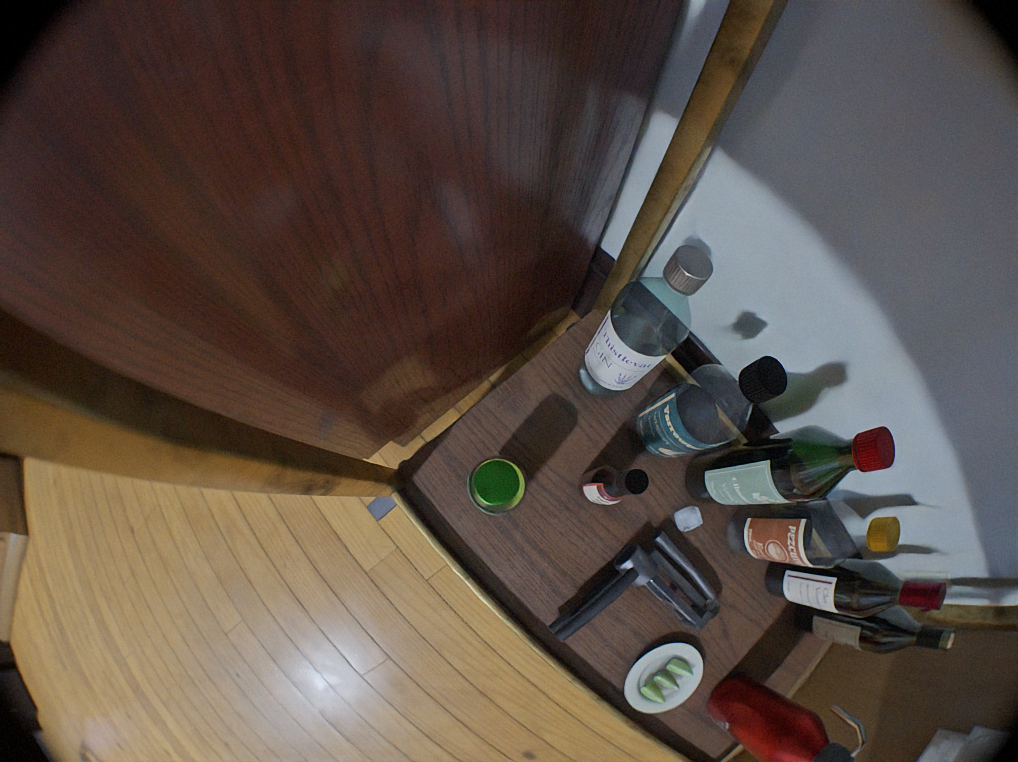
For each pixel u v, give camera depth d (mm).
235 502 564
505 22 123
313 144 125
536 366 501
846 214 204
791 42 127
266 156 112
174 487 554
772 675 366
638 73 218
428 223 236
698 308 459
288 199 140
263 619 497
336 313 240
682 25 183
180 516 537
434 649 517
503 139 210
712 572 424
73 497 482
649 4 144
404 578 554
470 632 531
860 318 252
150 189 76
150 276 103
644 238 354
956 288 135
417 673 498
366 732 442
